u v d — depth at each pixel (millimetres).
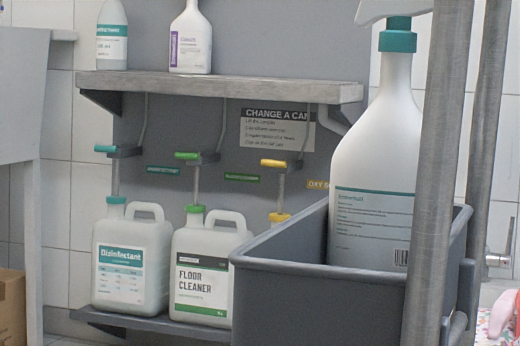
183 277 2395
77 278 2708
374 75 2351
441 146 557
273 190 2467
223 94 2251
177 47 2417
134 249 2436
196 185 2425
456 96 554
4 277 2575
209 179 2528
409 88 834
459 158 2298
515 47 2228
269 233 713
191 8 2412
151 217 2599
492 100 877
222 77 2286
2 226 2780
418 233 567
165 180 2573
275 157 2457
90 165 2657
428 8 815
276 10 2417
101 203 2656
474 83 2269
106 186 2646
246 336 634
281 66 2427
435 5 554
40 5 2663
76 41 2634
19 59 2384
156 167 2578
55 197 2707
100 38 2421
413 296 572
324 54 2384
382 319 605
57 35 2525
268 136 2457
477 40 2256
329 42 2377
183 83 2284
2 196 2769
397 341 604
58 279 2730
